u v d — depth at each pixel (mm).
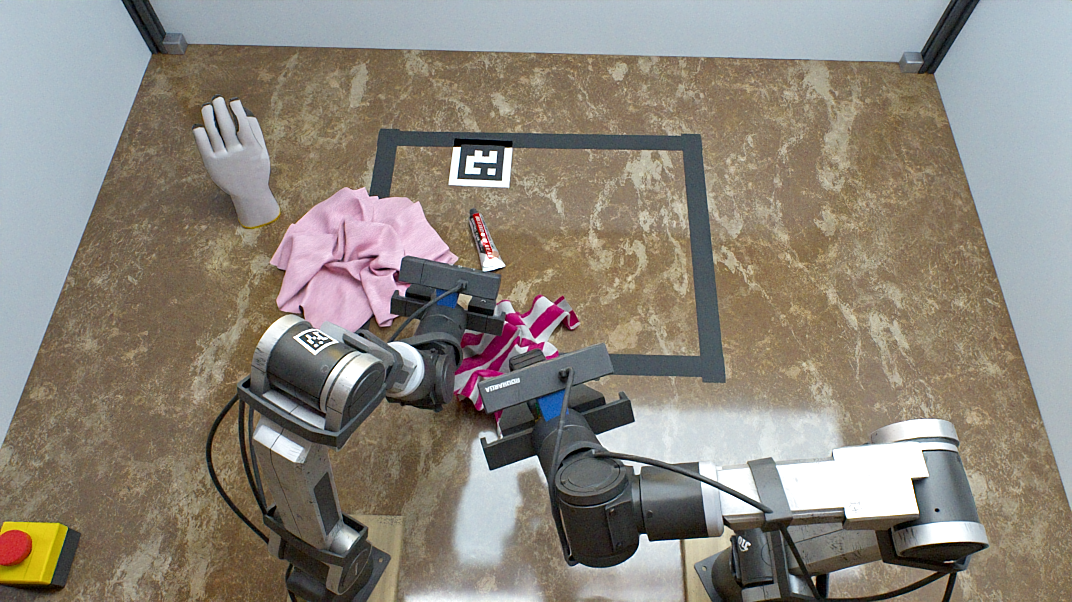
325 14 1324
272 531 796
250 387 635
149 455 1014
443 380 857
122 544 958
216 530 967
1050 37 1057
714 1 1281
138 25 1318
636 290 1146
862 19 1306
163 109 1312
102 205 1212
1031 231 1087
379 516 961
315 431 609
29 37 1051
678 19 1315
